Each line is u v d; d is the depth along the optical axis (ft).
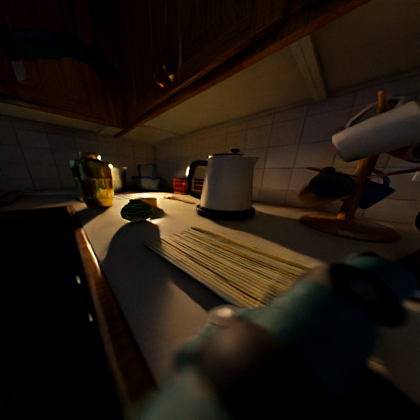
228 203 1.173
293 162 1.735
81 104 2.087
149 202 1.531
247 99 1.556
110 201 1.506
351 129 0.791
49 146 2.634
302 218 1.208
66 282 1.822
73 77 1.969
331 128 1.445
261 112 1.857
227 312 0.192
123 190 2.753
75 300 1.950
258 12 0.826
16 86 1.680
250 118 1.972
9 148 2.341
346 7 0.663
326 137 1.485
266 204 1.954
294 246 0.775
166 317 0.369
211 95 1.500
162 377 0.260
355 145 0.777
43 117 2.267
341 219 1.076
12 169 2.417
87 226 0.969
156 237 0.833
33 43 0.858
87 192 1.332
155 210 1.449
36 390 1.729
